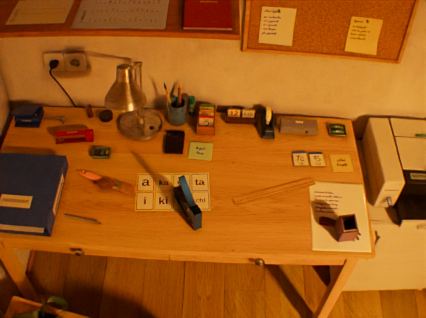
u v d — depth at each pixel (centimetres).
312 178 186.9
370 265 212.6
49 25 155.6
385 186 183.2
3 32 153.5
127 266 244.2
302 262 177.3
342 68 191.3
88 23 155.5
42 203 169.9
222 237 170.0
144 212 175.7
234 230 172.0
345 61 188.7
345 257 166.9
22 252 230.8
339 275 183.8
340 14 171.6
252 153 194.6
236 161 191.8
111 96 157.7
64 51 189.5
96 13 159.3
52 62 190.9
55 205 172.3
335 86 198.3
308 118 207.9
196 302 233.0
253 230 172.1
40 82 201.5
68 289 234.3
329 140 200.2
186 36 154.2
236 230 172.0
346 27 175.6
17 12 160.8
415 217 184.3
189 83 200.4
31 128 200.3
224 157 192.9
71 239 167.4
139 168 188.4
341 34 178.1
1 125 201.5
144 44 186.6
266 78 197.0
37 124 200.9
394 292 236.6
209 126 199.5
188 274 242.6
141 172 187.2
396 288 230.0
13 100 209.2
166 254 175.7
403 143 194.0
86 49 188.7
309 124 201.1
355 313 229.6
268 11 172.5
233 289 237.9
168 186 183.1
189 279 240.8
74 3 164.1
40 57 191.7
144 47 187.7
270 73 195.1
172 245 167.5
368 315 228.7
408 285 227.9
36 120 199.6
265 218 175.4
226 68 194.1
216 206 178.2
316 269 245.6
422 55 183.7
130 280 239.3
